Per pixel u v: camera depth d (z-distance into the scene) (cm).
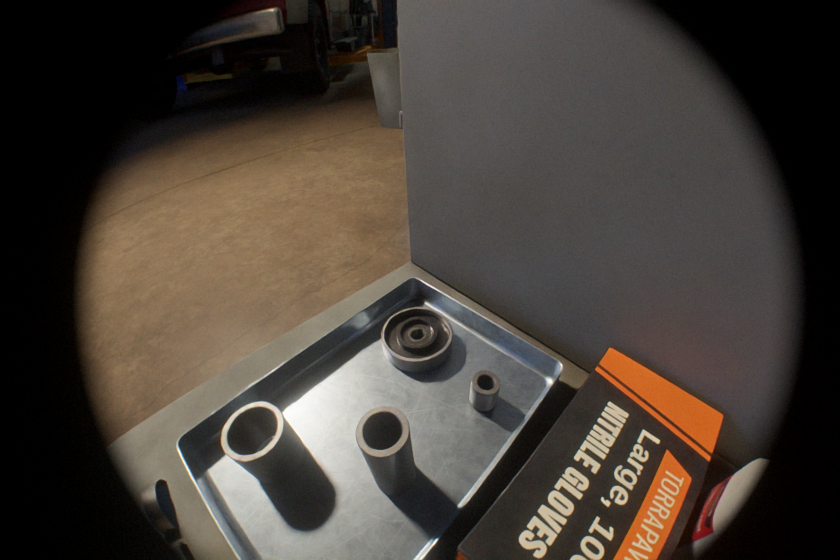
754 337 22.6
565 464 23.8
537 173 30.0
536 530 20.5
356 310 45.7
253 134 192.3
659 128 21.0
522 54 25.0
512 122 29.1
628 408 27.2
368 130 189.8
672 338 28.2
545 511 21.4
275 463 26.1
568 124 25.6
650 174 23.1
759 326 21.9
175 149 180.5
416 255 51.9
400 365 37.4
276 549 24.2
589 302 33.1
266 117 226.9
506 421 33.5
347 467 29.8
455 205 40.0
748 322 22.5
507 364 38.9
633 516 20.7
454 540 25.6
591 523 20.6
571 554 19.2
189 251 95.1
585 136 25.1
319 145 169.3
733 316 23.3
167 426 31.8
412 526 26.2
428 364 37.1
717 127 18.2
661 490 21.9
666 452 24.1
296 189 127.0
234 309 76.3
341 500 27.6
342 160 151.0
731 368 25.1
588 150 25.6
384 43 439.4
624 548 19.2
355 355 39.7
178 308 76.2
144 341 67.9
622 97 21.7
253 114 238.2
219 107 275.2
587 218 28.7
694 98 18.4
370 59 167.7
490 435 32.4
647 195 24.0
